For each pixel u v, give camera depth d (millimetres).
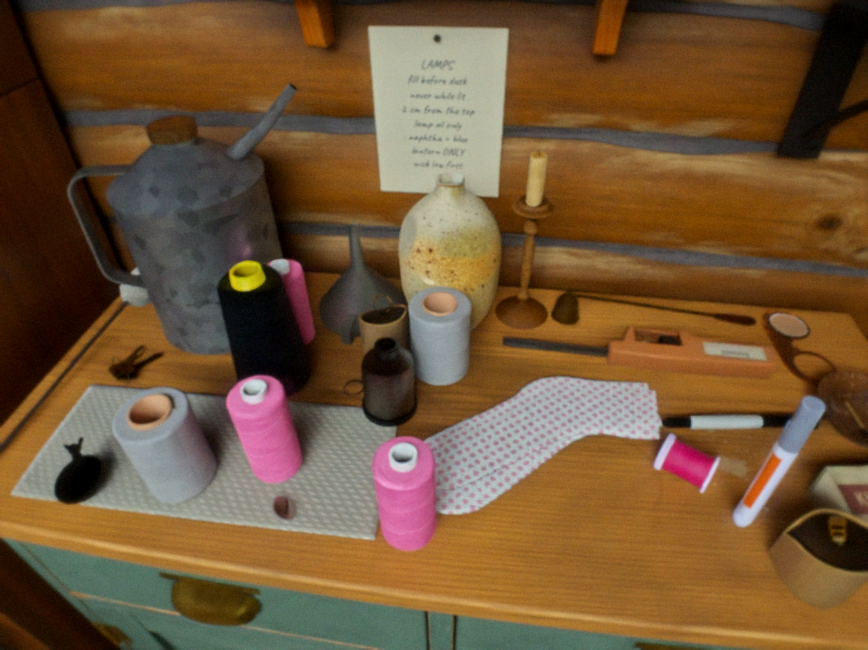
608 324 605
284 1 510
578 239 635
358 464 464
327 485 450
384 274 693
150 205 468
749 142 531
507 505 437
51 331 619
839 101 480
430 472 354
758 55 475
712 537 411
